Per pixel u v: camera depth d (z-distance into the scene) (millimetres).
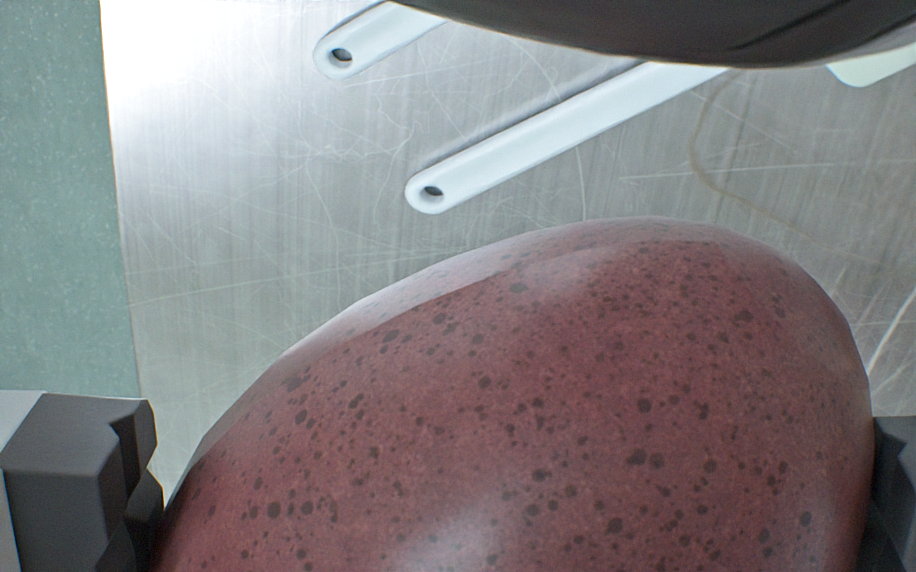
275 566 92
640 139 452
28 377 2090
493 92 450
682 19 56
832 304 100
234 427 104
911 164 435
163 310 559
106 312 1937
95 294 1913
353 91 460
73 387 2083
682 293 92
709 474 87
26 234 1851
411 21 426
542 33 68
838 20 53
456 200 476
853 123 429
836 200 453
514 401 89
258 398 104
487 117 458
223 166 495
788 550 89
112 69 471
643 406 88
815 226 463
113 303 1919
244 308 548
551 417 88
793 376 91
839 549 93
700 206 467
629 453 86
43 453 97
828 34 55
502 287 97
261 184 498
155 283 548
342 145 478
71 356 2028
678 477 86
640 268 95
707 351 90
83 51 1598
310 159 485
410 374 94
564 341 91
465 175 468
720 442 87
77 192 1773
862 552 107
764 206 461
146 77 471
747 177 454
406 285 106
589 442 87
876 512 107
